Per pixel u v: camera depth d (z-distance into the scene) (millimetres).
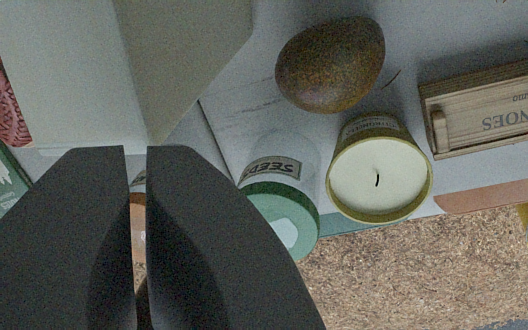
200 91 201
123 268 89
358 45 262
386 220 334
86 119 147
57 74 138
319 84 263
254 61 342
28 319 51
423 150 363
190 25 186
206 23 209
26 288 55
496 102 291
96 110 144
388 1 294
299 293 68
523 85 278
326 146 378
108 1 119
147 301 1377
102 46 129
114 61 131
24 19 127
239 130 384
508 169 358
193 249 74
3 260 58
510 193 680
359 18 279
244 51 338
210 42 216
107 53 130
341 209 333
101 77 136
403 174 316
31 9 124
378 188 329
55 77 139
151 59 147
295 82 269
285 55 277
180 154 102
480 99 292
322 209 423
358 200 338
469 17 288
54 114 149
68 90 141
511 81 276
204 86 207
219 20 232
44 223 68
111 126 147
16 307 52
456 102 297
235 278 67
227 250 73
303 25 317
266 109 366
